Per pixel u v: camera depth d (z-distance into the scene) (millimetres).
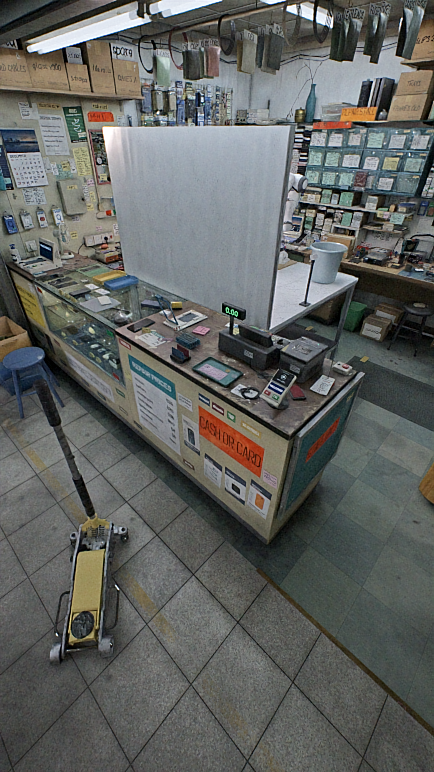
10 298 2904
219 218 1902
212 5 2517
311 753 1210
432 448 2380
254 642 1473
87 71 2519
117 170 2355
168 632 1501
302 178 2640
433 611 1570
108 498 2048
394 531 1884
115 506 2004
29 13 1134
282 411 1337
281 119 3589
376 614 1560
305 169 3673
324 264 2564
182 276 2353
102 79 2598
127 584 1660
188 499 2044
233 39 2016
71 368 2807
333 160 3403
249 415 1348
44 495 2063
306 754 1208
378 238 3650
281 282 2698
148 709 1301
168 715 1288
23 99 2478
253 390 1444
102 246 3309
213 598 1611
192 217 2041
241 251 1892
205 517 1949
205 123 3672
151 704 1313
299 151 3677
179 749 1217
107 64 2580
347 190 3391
